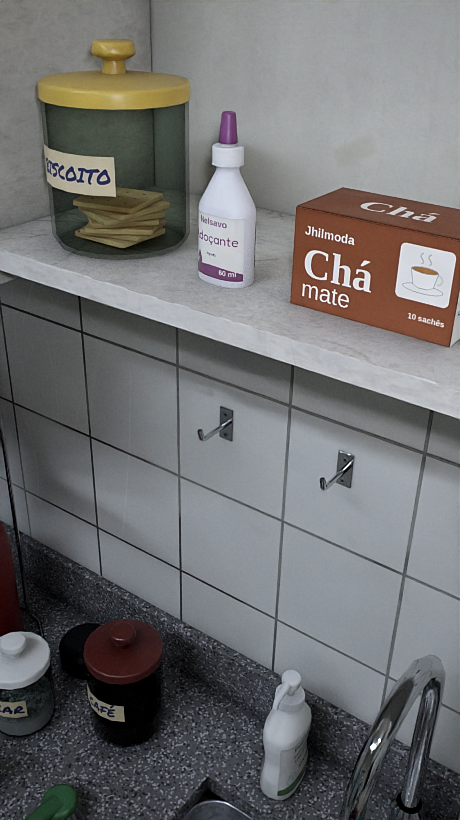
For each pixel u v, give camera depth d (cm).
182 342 88.0
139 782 96.6
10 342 106.8
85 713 105.2
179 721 104.4
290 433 84.0
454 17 59.0
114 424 100.7
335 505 84.4
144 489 102.5
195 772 98.0
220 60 71.9
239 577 98.4
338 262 50.9
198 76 73.9
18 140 66.2
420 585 81.9
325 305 52.8
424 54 61.3
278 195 74.0
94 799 94.5
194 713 105.6
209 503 96.1
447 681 85.0
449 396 44.5
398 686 67.1
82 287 58.8
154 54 75.7
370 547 83.8
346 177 69.2
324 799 95.2
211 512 96.6
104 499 108.5
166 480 99.1
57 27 65.9
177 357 89.4
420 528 79.0
